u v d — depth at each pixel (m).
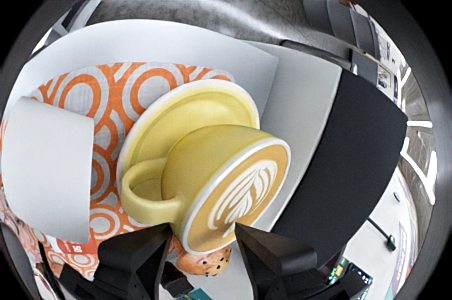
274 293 0.061
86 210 0.051
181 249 0.214
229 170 0.090
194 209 0.089
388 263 0.480
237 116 0.177
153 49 0.100
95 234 0.135
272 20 0.887
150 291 0.074
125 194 0.083
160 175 0.130
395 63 2.263
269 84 0.208
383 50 2.503
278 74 0.216
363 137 0.149
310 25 1.159
